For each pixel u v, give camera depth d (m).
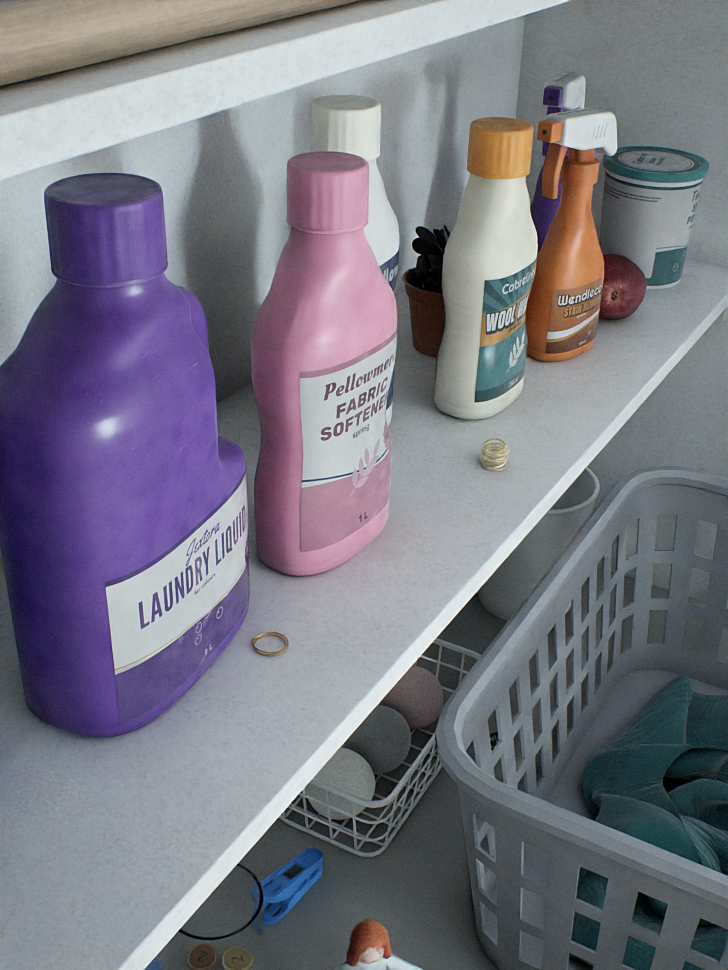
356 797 1.098
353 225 0.688
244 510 0.697
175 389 0.586
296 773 0.628
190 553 0.637
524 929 0.976
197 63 0.394
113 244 0.551
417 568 0.795
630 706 1.343
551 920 0.949
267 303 0.704
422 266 1.070
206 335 0.668
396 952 1.057
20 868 0.567
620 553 1.306
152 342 0.576
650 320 1.182
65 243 0.554
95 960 0.524
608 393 1.035
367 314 0.720
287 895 1.078
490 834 1.081
